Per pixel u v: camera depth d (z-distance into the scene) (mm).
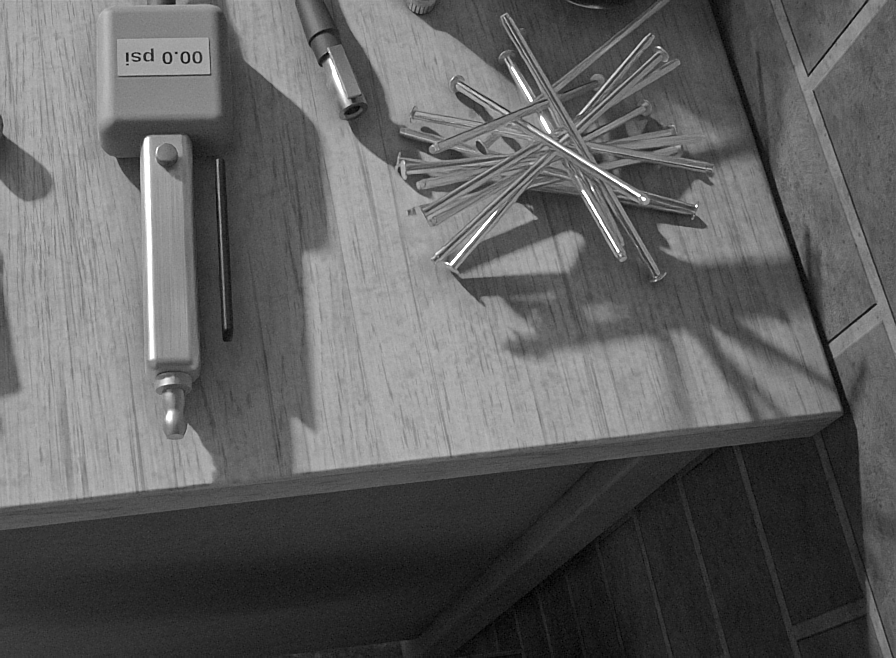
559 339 622
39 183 647
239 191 648
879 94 568
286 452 597
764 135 669
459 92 674
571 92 651
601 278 635
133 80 633
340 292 629
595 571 990
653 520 868
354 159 657
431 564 1007
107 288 626
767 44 656
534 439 603
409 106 670
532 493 834
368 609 1160
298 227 641
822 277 629
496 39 687
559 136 618
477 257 638
